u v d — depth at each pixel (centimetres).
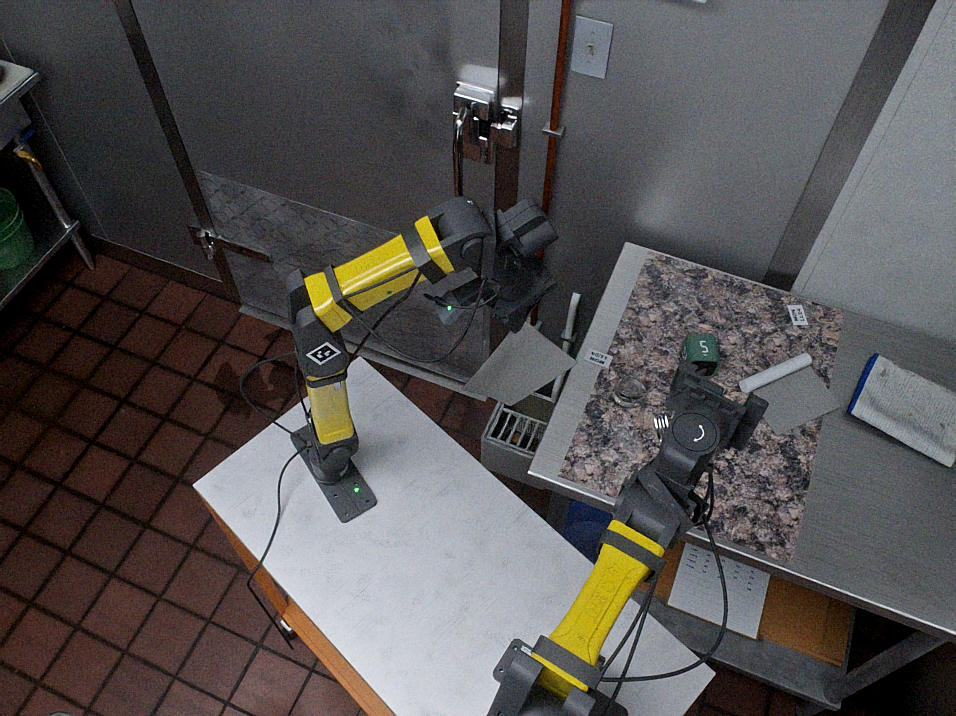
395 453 142.0
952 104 125.4
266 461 141.0
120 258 284.4
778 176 149.2
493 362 127.9
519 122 163.8
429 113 172.2
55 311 273.0
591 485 140.9
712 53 135.5
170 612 215.3
